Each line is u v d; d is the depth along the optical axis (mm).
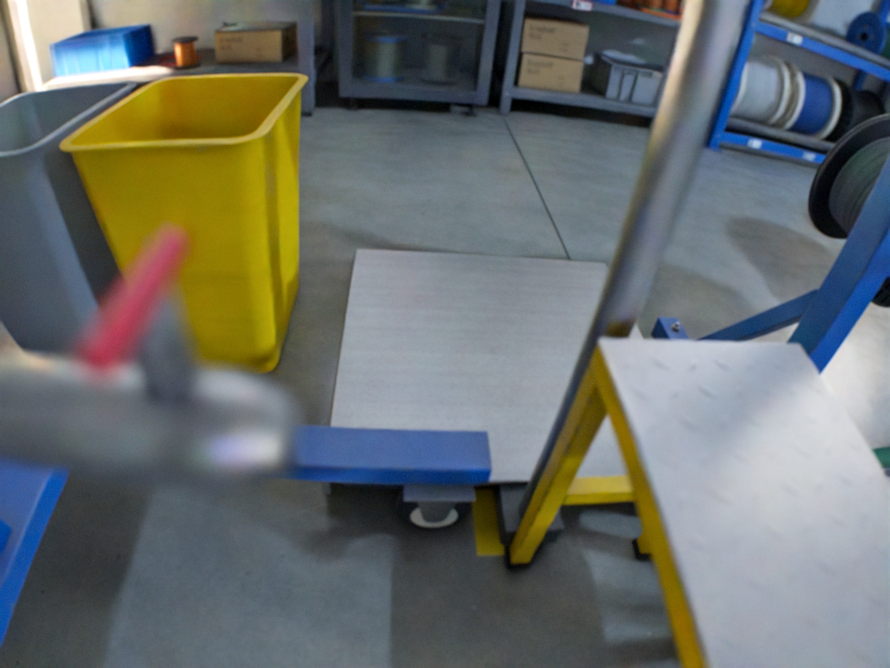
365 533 656
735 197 1725
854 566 240
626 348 385
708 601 230
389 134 1820
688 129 292
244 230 652
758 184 1889
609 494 516
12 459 132
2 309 724
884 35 1805
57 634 477
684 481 291
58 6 1954
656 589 612
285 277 884
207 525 635
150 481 139
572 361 849
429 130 1887
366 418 721
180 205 616
